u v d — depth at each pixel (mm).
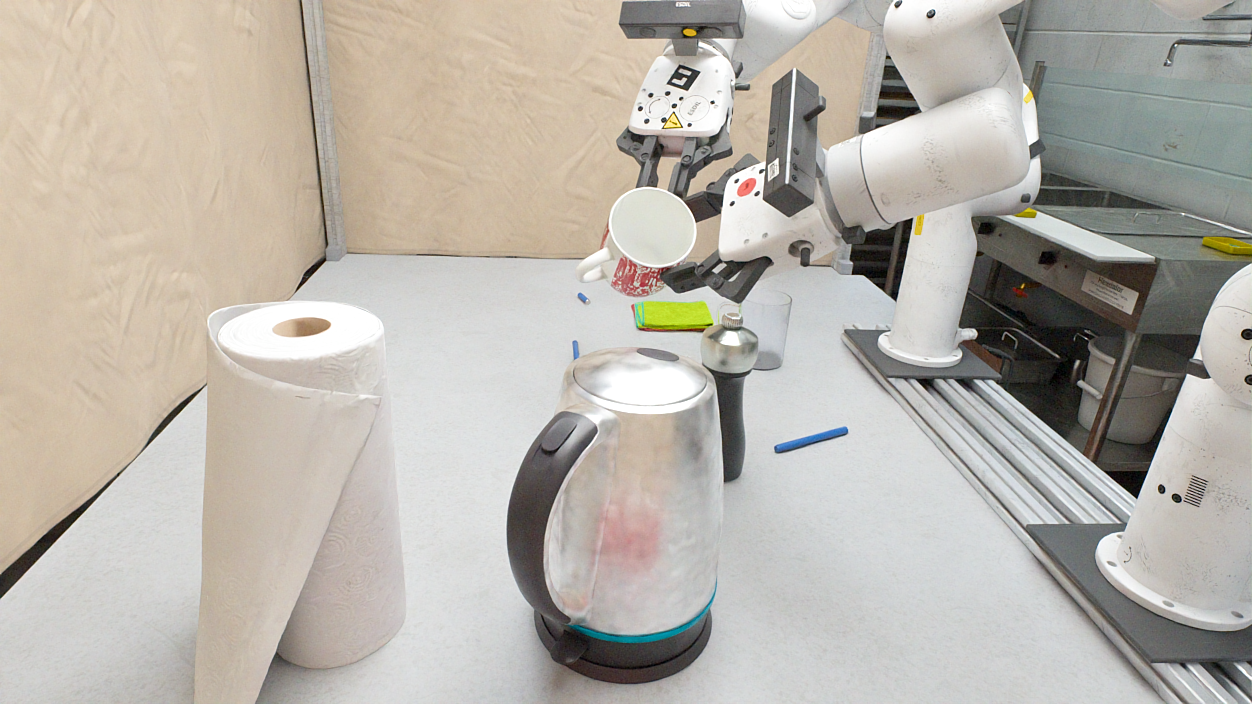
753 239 625
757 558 751
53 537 814
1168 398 2152
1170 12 504
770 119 588
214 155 1054
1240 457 596
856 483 888
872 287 1602
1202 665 644
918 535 800
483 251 1647
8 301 666
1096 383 2234
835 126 1602
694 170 761
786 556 757
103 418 800
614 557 554
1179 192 2499
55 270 720
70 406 748
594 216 1646
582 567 562
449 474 860
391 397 1024
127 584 672
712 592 624
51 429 726
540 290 1462
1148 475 675
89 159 779
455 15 1455
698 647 631
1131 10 2716
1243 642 628
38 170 693
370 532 571
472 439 934
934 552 775
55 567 687
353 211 1589
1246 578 642
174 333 957
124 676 581
